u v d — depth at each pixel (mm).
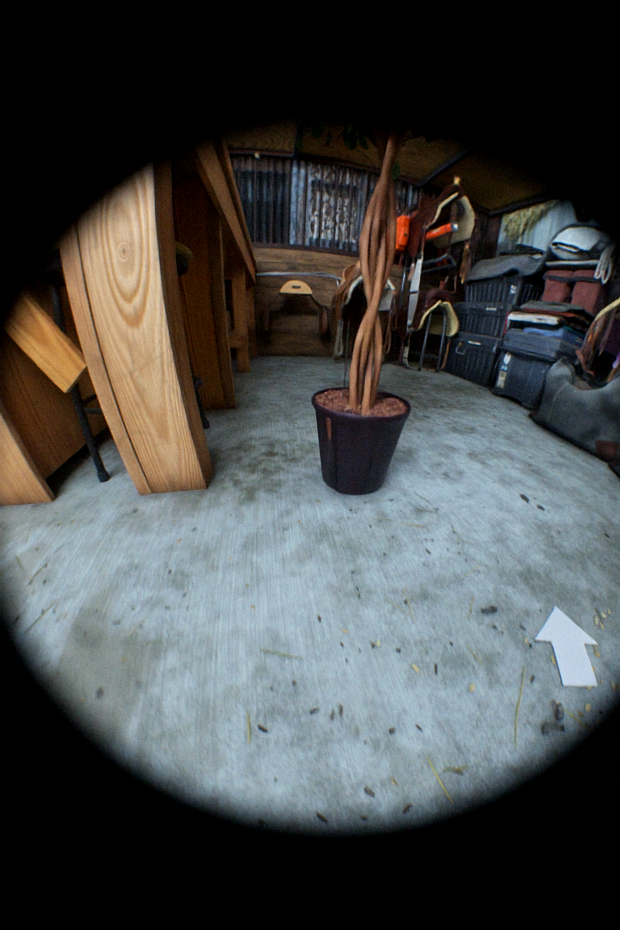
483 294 1937
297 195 1735
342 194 1803
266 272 2069
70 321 494
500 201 1734
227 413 982
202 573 367
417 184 1763
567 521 524
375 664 275
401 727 212
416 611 340
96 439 739
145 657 244
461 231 1718
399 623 324
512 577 390
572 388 943
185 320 783
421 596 362
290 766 175
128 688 208
